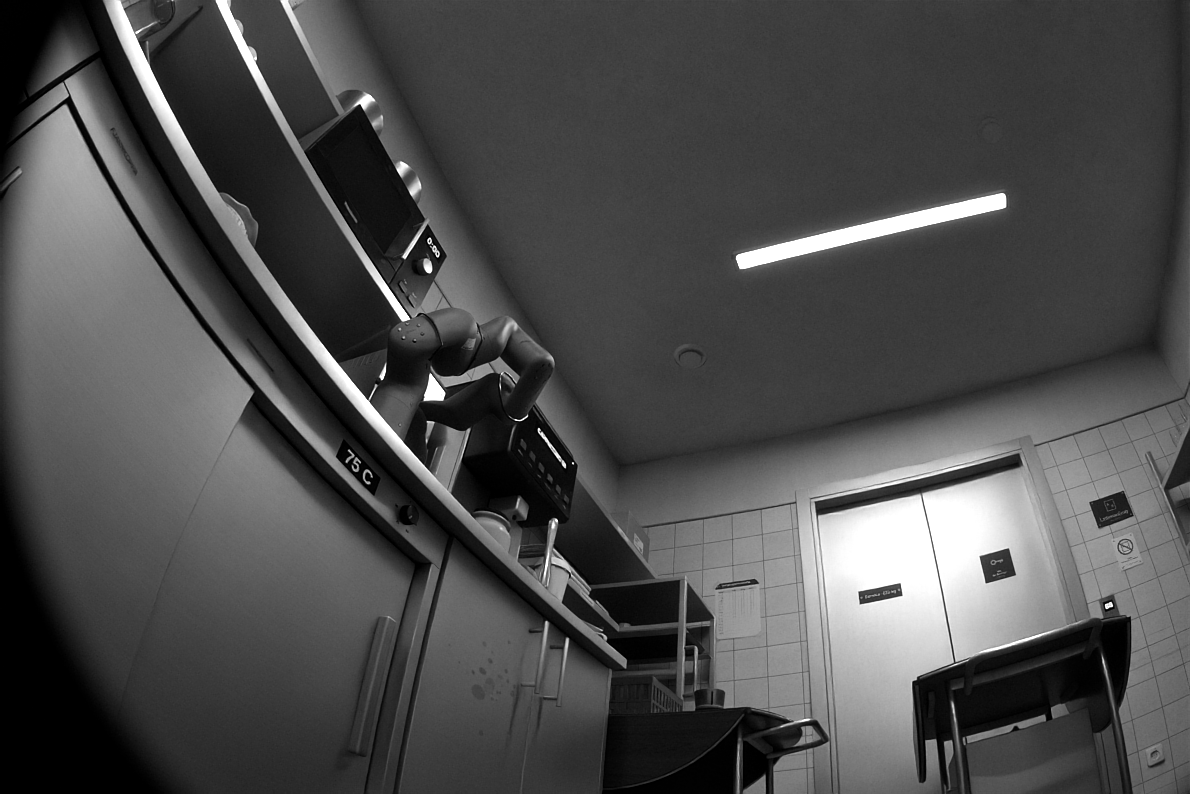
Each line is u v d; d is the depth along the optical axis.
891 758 2.024
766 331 2.941
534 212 2.557
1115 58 1.936
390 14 1.973
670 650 2.467
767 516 3.064
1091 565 2.221
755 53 2.101
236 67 0.948
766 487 3.199
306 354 0.788
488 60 2.122
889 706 2.205
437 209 2.346
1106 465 2.531
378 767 0.703
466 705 0.934
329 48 1.770
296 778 0.566
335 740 0.668
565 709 1.236
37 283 0.387
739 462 3.378
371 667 0.789
